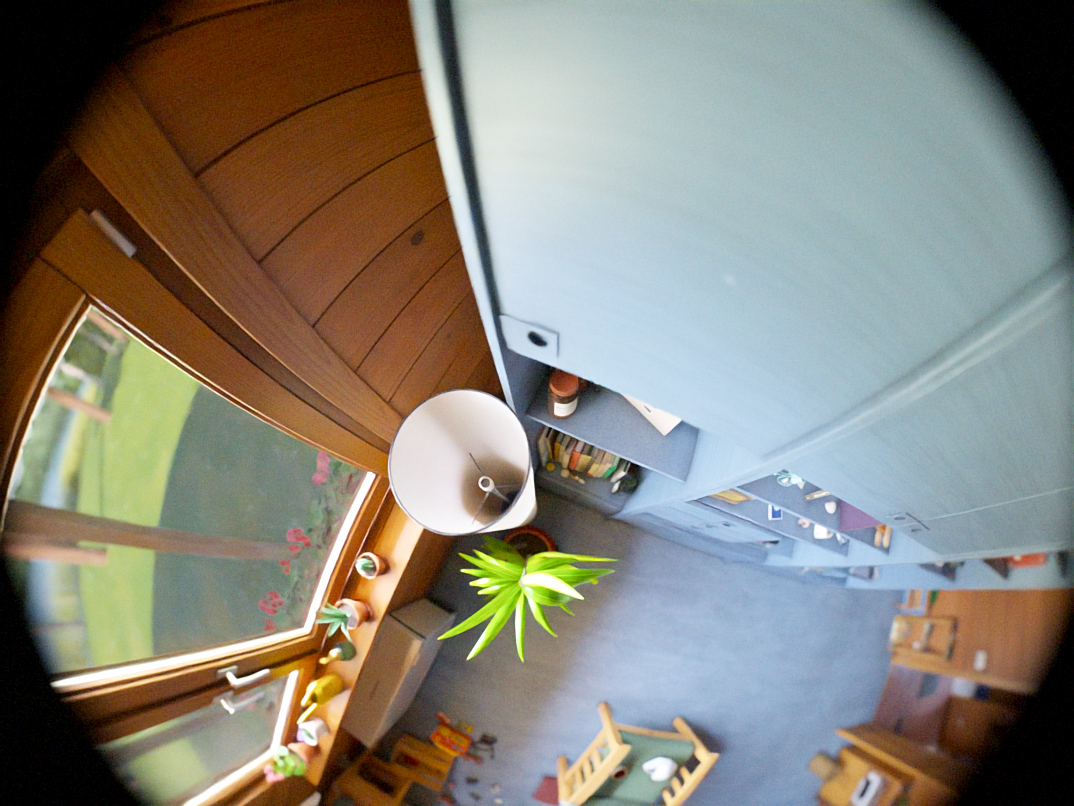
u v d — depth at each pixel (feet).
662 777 1.955
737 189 0.411
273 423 1.327
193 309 0.587
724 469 1.694
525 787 2.843
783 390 0.840
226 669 0.685
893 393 0.467
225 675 0.645
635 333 1.022
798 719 2.834
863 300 0.395
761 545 3.397
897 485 0.726
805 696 3.170
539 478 4.973
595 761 2.542
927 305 0.246
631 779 2.231
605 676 4.374
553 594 2.343
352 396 1.832
